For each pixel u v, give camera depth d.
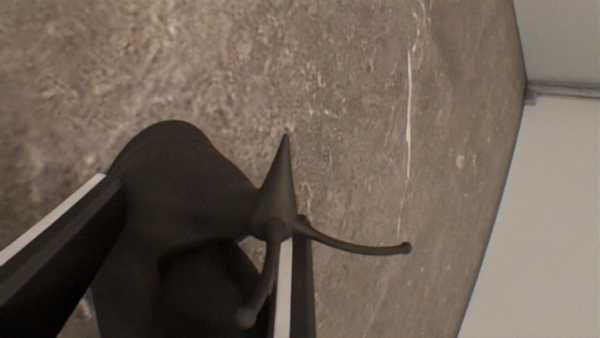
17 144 0.095
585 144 0.592
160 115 0.133
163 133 0.128
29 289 0.054
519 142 0.680
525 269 0.522
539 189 0.594
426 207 0.335
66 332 0.107
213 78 0.151
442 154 0.354
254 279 0.090
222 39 0.153
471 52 0.403
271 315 0.070
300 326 0.057
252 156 0.170
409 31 0.281
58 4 0.101
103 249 0.081
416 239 0.325
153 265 0.100
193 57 0.143
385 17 0.252
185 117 0.142
